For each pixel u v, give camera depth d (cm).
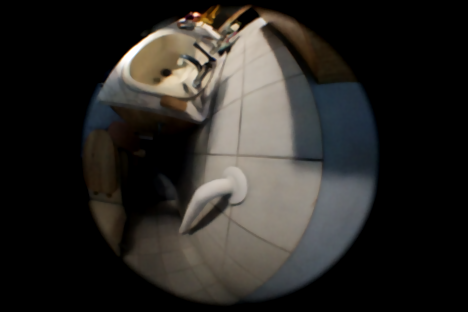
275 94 12.1
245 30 22.1
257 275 7.6
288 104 10.4
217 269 17.6
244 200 15.1
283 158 10.9
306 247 5.3
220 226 19.4
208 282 13.0
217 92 29.8
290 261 5.7
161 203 75.4
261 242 10.4
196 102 29.9
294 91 9.4
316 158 7.4
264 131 13.6
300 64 7.7
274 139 12.2
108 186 19.9
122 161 40.5
